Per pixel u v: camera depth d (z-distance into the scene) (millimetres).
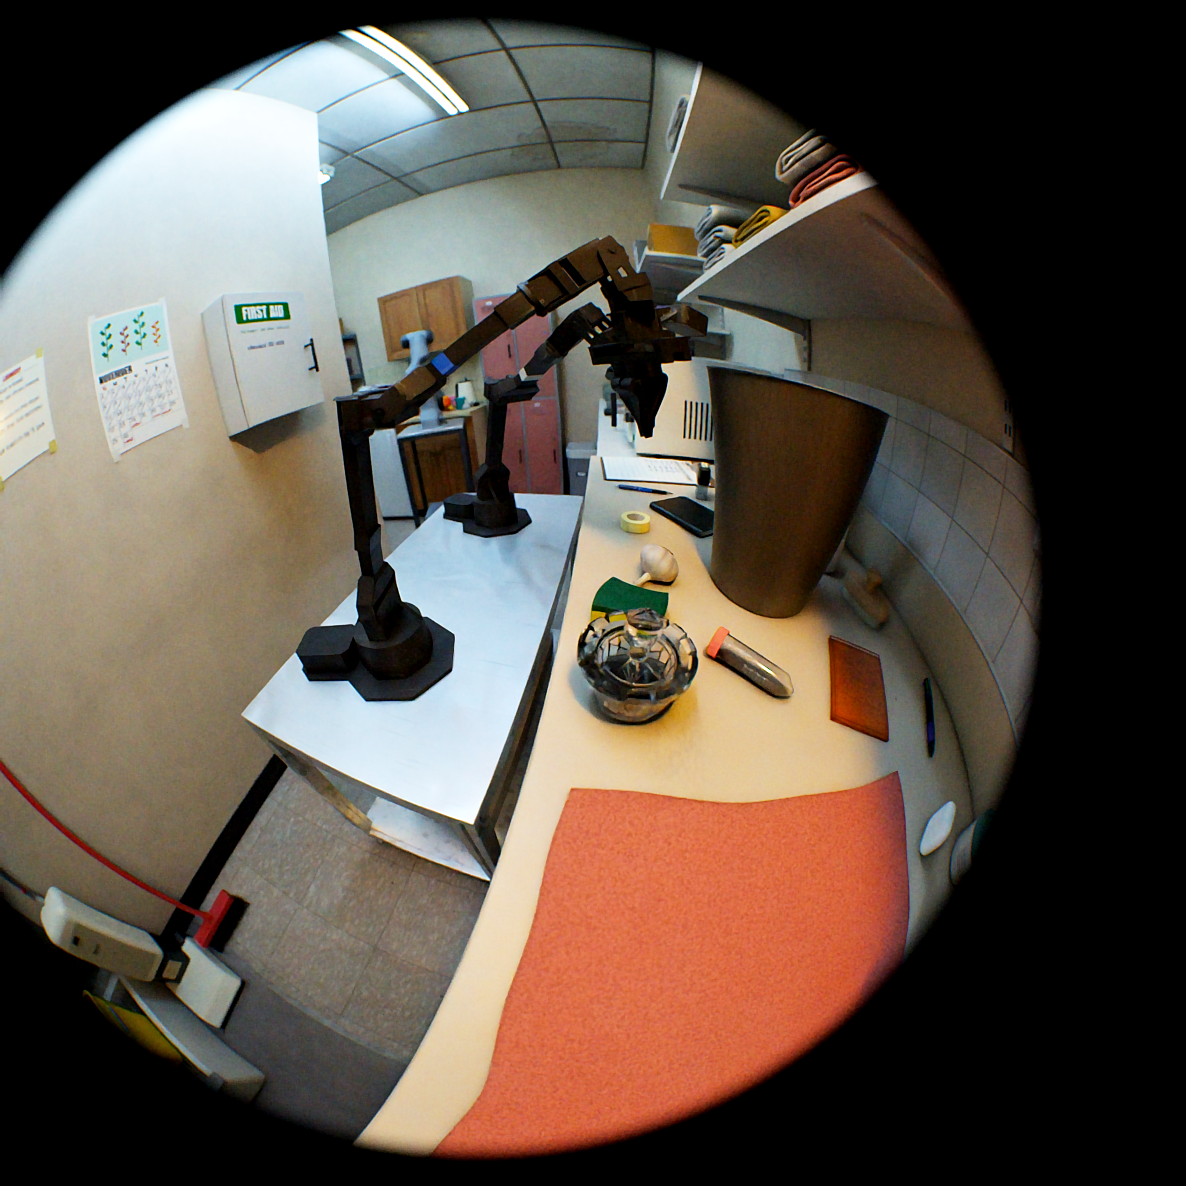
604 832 215
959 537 131
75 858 269
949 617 153
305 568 1336
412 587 820
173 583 786
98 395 429
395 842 852
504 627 665
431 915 746
